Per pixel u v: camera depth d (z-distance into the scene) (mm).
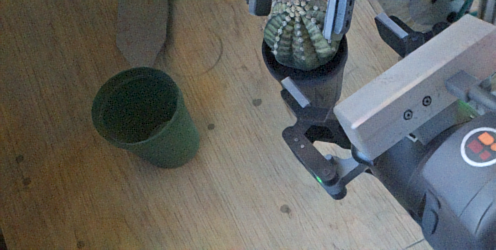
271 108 670
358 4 712
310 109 362
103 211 640
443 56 262
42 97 693
